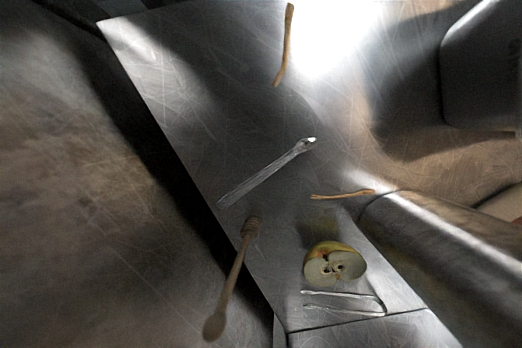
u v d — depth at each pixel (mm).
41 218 72
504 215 179
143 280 103
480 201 186
